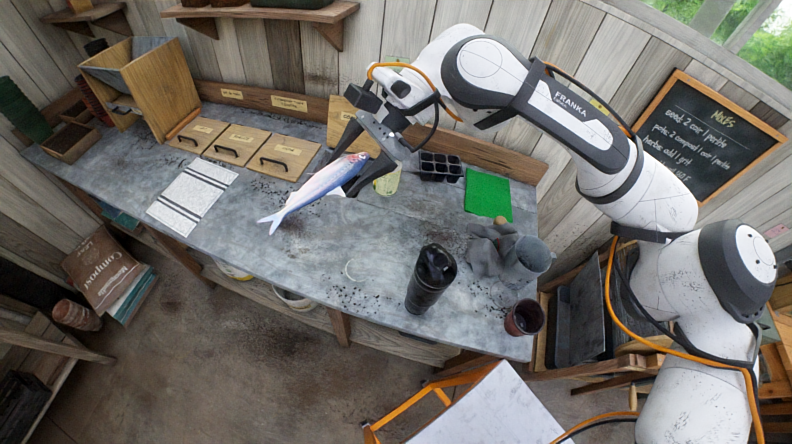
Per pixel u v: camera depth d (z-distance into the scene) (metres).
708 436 0.158
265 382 1.213
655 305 0.284
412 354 1.208
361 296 0.667
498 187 0.922
